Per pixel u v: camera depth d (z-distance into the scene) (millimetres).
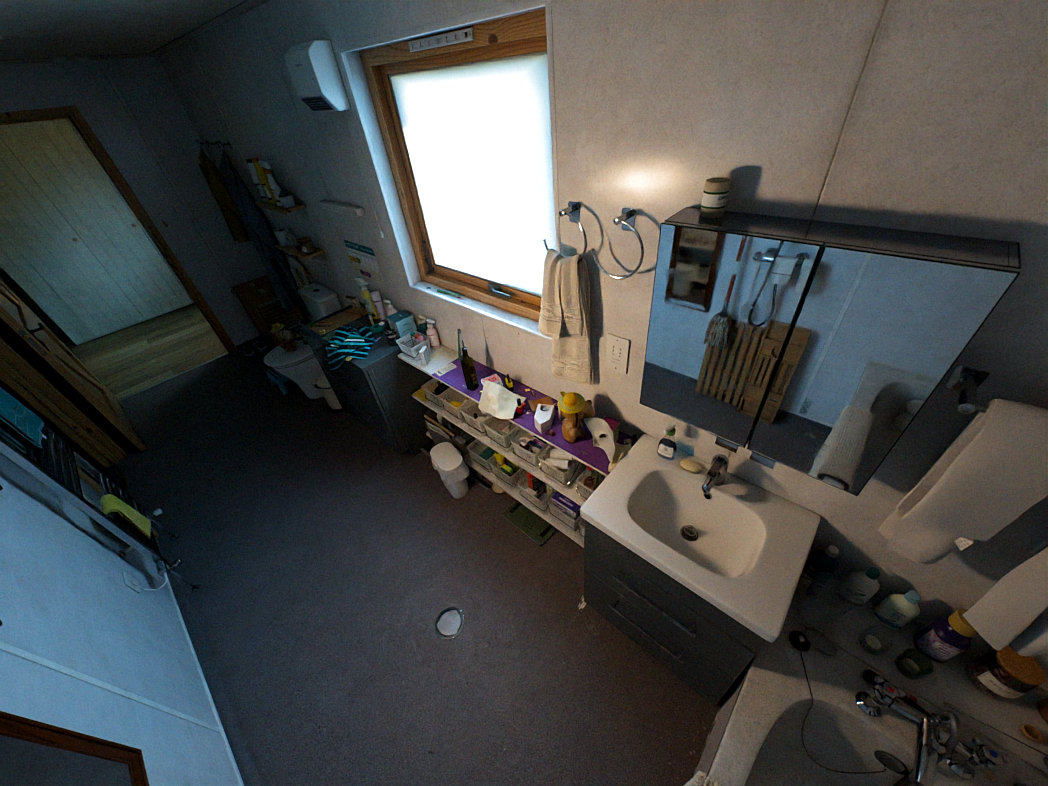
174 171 3234
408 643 1793
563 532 2009
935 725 931
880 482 1041
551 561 2025
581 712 1542
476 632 1802
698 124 894
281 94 2040
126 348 4338
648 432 1532
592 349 1499
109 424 3151
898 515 961
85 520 1749
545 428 1659
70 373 2536
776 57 754
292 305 3546
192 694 1545
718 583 1085
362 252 2362
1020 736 980
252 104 2318
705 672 1338
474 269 1957
